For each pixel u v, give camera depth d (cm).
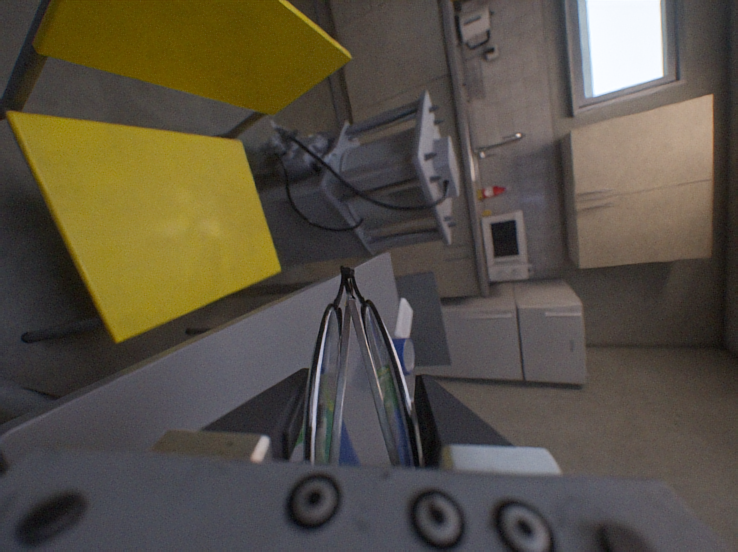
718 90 161.7
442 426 7.6
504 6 192.4
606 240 175.5
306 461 8.0
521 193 216.2
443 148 99.5
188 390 29.2
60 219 40.6
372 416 64.4
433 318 104.5
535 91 197.2
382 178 91.5
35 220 67.0
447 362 109.2
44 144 39.6
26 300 64.4
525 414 166.9
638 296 202.2
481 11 172.6
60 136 41.3
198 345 30.6
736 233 167.5
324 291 52.6
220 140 66.4
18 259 63.9
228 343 33.9
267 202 109.8
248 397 35.6
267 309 39.9
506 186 219.2
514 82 200.9
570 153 174.7
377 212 109.2
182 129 102.3
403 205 103.9
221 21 36.2
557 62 189.1
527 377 187.1
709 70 161.2
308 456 8.0
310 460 8.0
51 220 69.5
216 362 32.3
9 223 63.1
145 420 25.5
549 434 149.6
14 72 33.8
